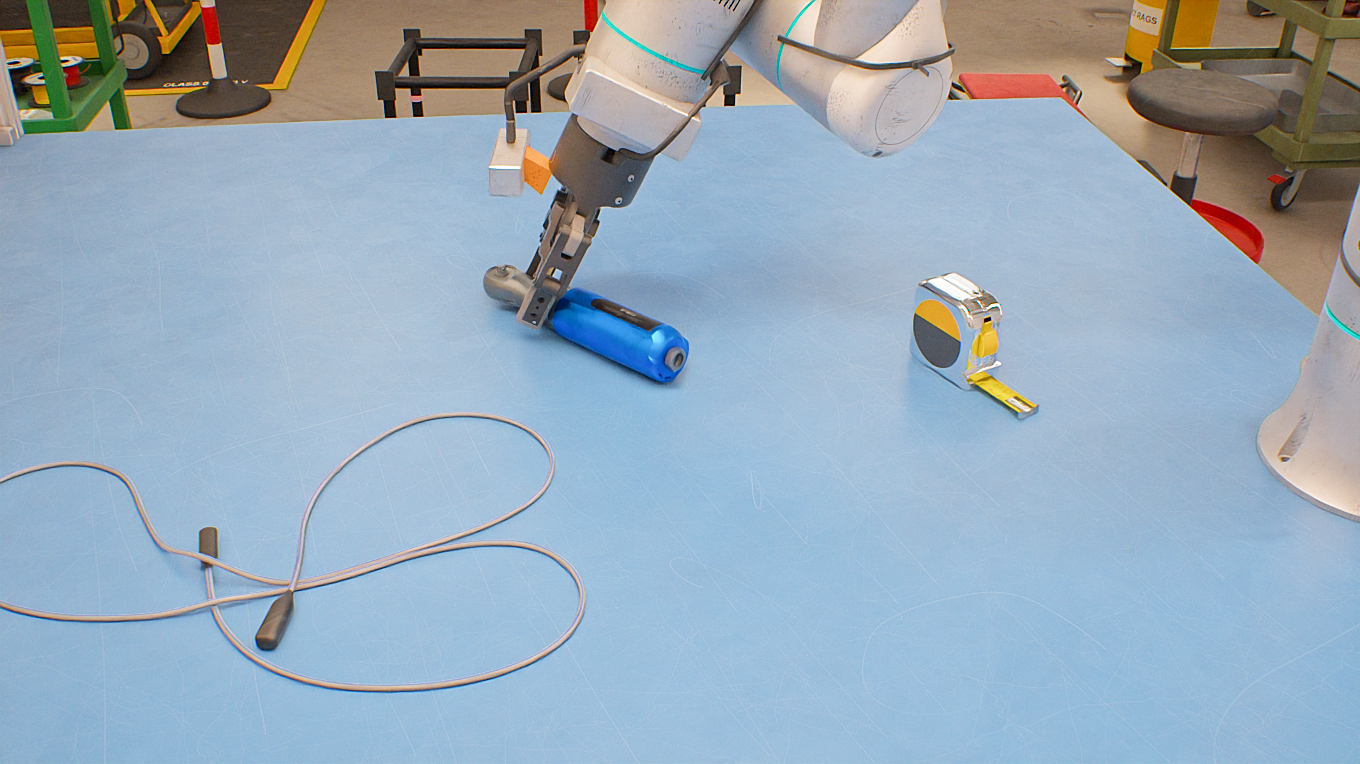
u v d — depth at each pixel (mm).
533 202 1295
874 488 873
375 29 4788
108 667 715
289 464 891
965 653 734
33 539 814
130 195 1306
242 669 716
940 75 913
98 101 2523
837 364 1019
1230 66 3822
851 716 691
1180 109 2716
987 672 720
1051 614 763
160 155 1404
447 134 1464
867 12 865
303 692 701
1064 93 3901
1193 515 849
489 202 1294
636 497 862
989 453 911
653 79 927
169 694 698
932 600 774
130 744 666
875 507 855
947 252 1202
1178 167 2917
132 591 772
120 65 2676
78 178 1346
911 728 683
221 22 4861
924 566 802
